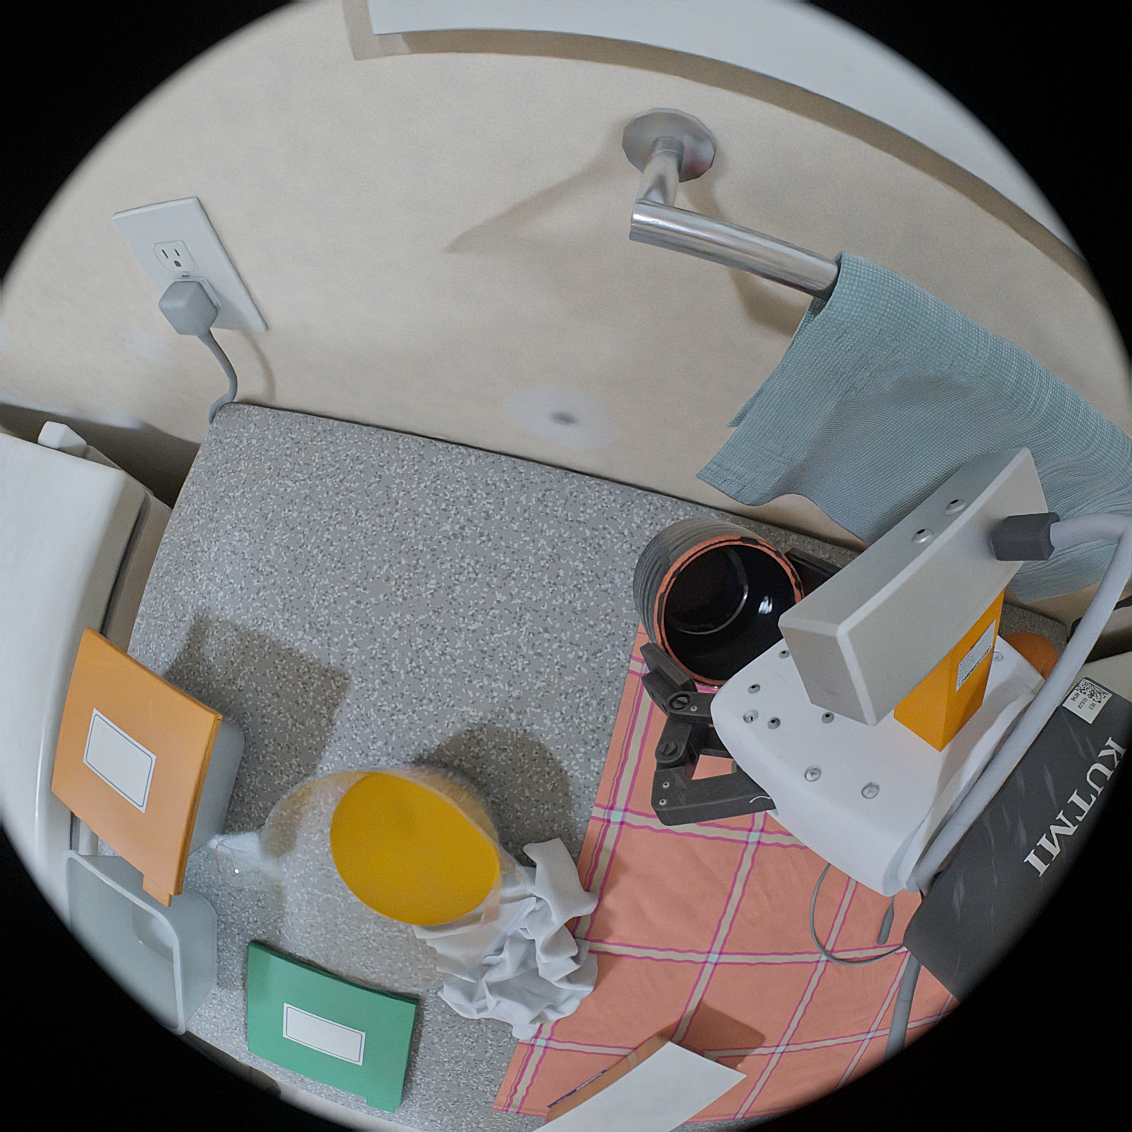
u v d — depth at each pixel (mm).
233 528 403
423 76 138
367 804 292
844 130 120
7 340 382
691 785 183
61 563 382
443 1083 271
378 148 176
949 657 101
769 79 112
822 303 155
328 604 388
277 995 280
